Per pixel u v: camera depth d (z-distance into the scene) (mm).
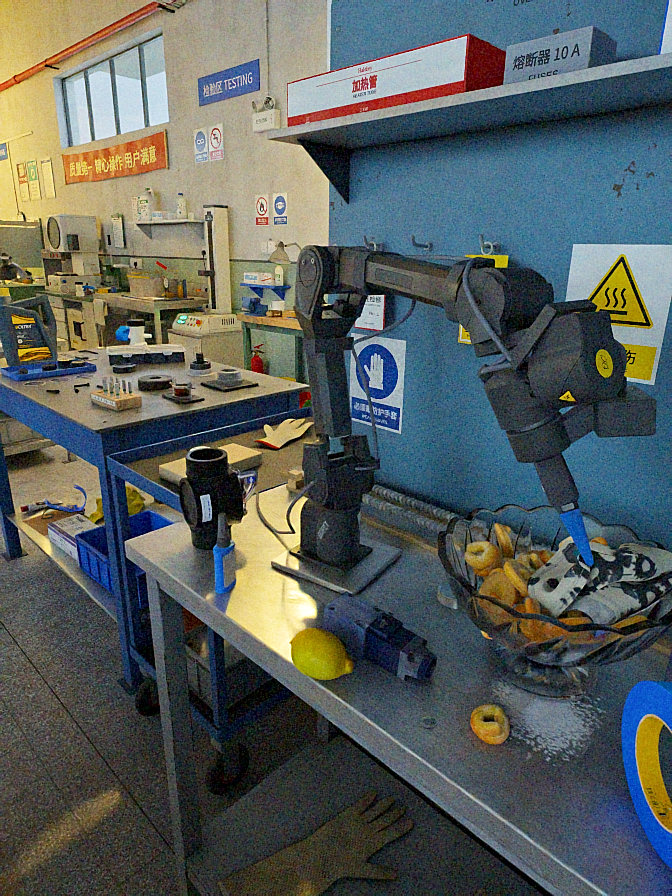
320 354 768
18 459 3631
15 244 7355
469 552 655
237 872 1069
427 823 1175
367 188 980
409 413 1024
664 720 439
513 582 597
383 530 953
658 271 702
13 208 8121
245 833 1149
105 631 2026
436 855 1113
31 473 3412
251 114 4355
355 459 814
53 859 1272
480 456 940
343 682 619
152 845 1305
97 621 2079
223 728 1364
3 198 8304
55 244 6183
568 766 522
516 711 584
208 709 1419
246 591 780
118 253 6280
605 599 535
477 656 662
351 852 1105
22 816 1366
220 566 761
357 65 799
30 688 1760
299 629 704
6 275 3227
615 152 706
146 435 1601
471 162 839
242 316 4010
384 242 980
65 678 1803
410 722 568
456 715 578
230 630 728
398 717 574
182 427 1679
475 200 848
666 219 684
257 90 4245
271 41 4053
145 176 5566
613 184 716
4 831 1331
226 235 4746
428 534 945
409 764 540
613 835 461
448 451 983
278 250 3903
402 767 548
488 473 937
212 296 4884
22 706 1691
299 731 1619
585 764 525
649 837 457
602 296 753
